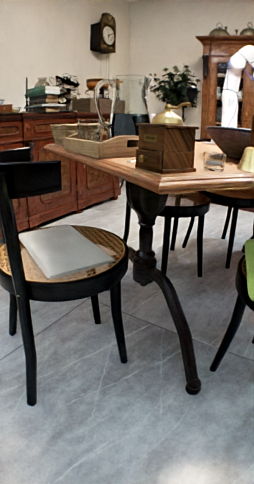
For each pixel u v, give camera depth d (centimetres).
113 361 107.0
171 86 279.5
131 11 319.7
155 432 77.7
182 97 288.3
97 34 274.3
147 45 329.6
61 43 251.9
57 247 90.8
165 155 49.2
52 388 93.0
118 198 325.6
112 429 78.8
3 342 112.8
